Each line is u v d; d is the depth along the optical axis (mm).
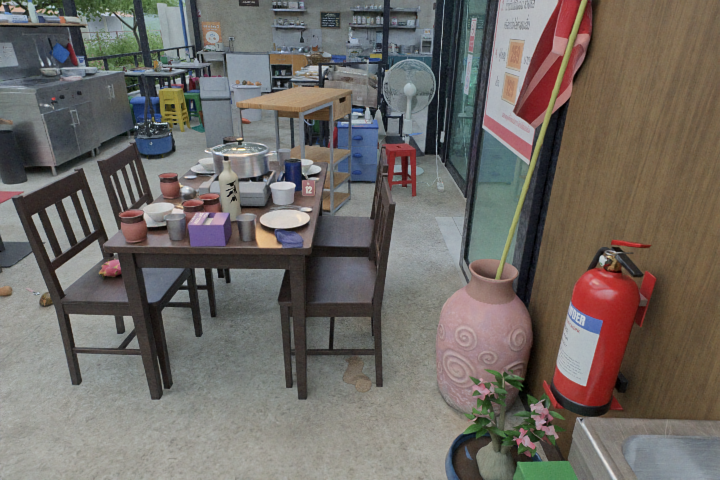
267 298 2832
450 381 1963
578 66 1596
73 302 1954
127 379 2184
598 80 1488
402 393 2120
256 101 3358
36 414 1993
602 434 802
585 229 1550
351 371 2242
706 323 1031
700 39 1065
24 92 4566
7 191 4474
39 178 4876
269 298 2833
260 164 2149
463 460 1656
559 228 1742
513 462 1570
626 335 1175
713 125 1020
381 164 2511
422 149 6310
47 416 1983
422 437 1898
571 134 1660
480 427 1446
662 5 1196
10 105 4615
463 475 1602
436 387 2159
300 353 1970
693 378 1069
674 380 1130
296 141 6627
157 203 1957
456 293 1978
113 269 2090
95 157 5653
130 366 2265
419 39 11130
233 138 2486
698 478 831
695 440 805
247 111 7827
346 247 2457
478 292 1856
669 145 1154
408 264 3263
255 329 2545
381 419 1980
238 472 1743
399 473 1747
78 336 2475
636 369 1275
